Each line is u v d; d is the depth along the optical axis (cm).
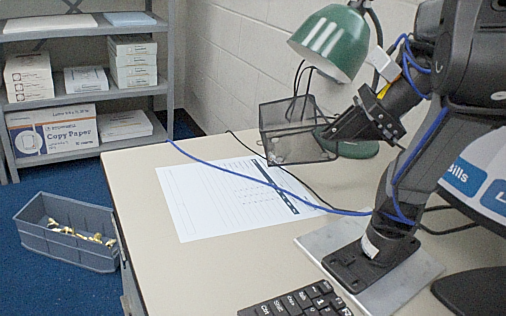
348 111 55.6
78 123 186.2
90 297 125.5
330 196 66.7
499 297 44.7
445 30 26.9
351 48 62.2
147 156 76.8
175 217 59.8
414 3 77.2
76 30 158.7
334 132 56.5
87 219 149.6
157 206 62.2
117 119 214.5
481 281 46.3
